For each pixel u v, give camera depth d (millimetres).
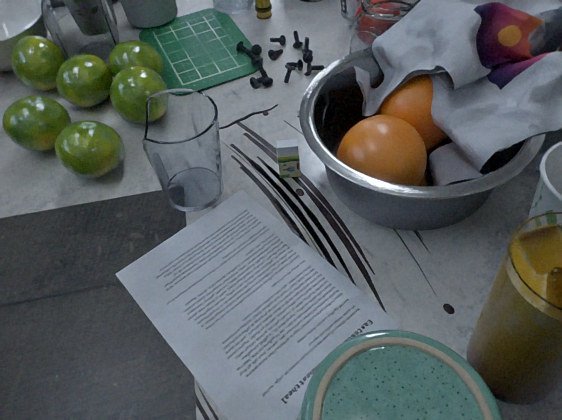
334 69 501
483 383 300
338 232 469
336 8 726
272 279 440
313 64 644
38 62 601
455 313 409
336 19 707
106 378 393
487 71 470
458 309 411
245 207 496
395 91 481
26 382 396
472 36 448
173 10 722
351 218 479
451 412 292
